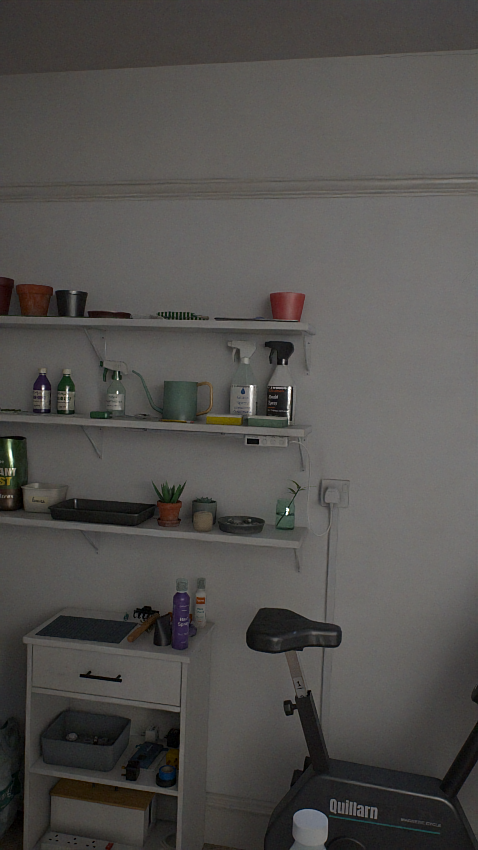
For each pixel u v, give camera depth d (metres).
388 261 2.268
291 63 2.300
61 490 2.444
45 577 2.564
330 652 2.349
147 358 2.447
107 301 2.466
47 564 2.560
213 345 2.397
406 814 1.917
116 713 2.502
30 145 2.497
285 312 2.214
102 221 2.456
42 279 2.512
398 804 1.920
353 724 2.361
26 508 2.430
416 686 2.313
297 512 2.366
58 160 2.478
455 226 2.221
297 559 2.298
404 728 2.328
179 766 2.155
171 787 2.179
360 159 2.270
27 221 2.513
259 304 2.359
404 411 2.280
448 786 1.921
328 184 2.268
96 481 2.506
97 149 2.448
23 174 2.508
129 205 2.434
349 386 2.311
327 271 2.308
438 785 1.952
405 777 1.978
